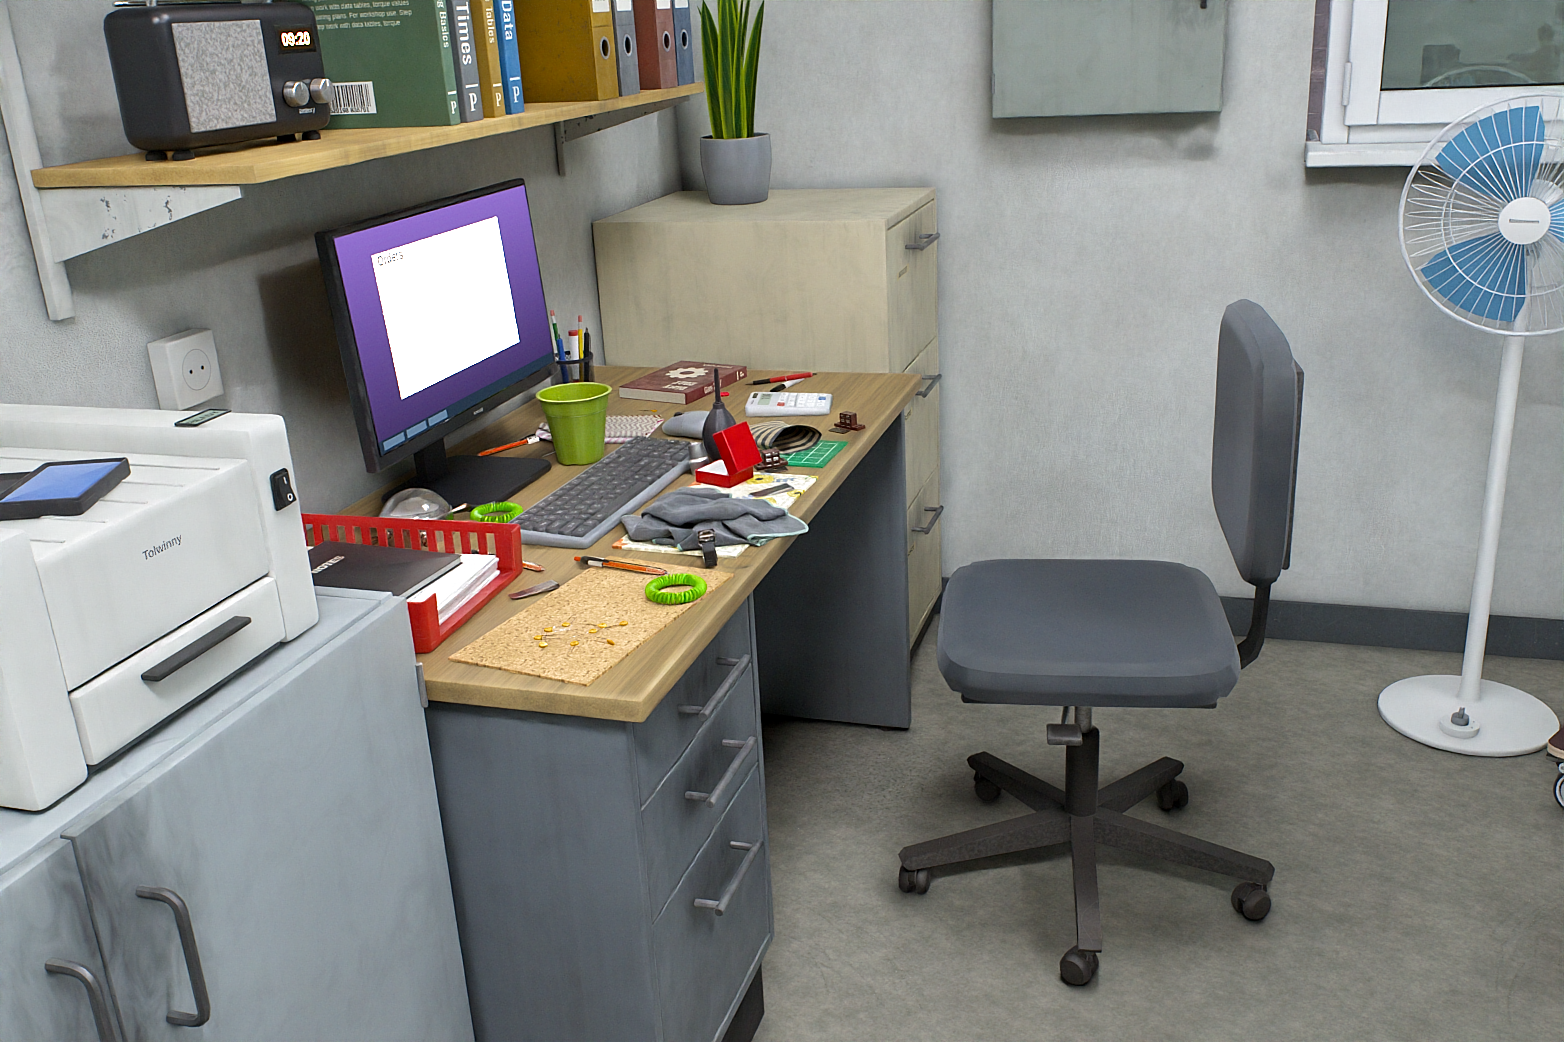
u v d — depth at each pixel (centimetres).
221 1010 121.3
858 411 244.8
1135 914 229.2
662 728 160.5
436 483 214.9
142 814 111.0
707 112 320.8
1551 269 280.6
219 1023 121.2
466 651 159.1
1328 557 313.3
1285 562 199.4
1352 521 309.1
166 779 113.3
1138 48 280.2
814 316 276.6
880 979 217.3
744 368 270.1
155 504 116.4
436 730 158.2
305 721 130.2
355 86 182.7
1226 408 219.6
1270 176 290.2
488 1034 172.2
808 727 294.0
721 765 180.5
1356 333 295.6
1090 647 211.3
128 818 109.6
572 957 163.8
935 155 308.9
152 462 127.5
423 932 152.0
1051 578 236.9
